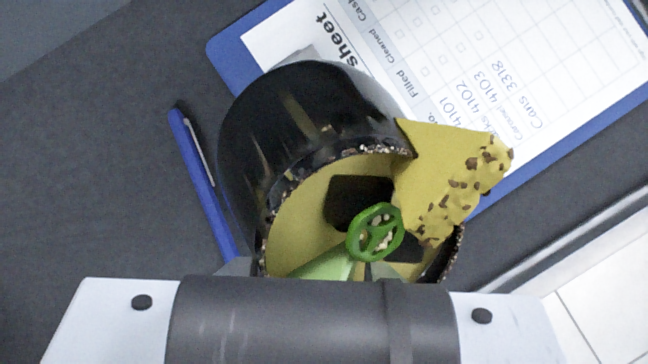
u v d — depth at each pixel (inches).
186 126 15.76
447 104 15.87
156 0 15.97
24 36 14.19
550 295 52.82
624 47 15.92
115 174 15.92
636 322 52.88
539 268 15.69
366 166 10.31
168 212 15.92
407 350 6.48
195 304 6.78
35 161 15.90
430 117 15.86
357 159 10.22
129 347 7.35
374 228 10.34
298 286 7.11
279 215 10.31
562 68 15.90
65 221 15.89
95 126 15.93
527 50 15.90
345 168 10.24
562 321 52.81
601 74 15.91
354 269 10.99
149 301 7.93
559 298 52.88
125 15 15.96
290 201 10.25
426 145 9.87
